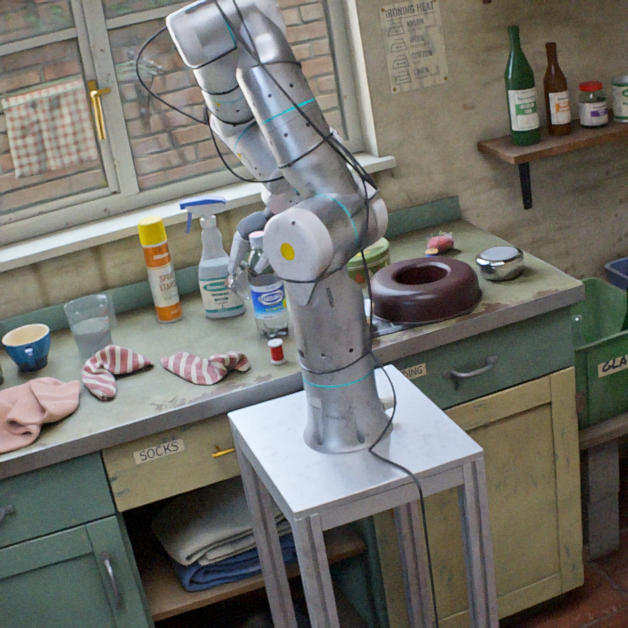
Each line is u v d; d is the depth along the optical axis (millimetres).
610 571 2895
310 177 1870
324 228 1811
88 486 2168
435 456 1889
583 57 2898
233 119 2120
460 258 2638
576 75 2908
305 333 1896
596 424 2826
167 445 2198
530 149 2737
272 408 2146
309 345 1901
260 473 2007
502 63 2823
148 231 2477
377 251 2574
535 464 2538
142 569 2540
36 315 2594
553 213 3017
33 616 2225
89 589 2249
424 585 2397
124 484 2193
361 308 1899
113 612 2278
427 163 2841
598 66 2922
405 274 2465
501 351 2397
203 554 2409
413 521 2330
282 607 2304
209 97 2064
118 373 2318
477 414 2428
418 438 1954
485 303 2377
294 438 2025
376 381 2180
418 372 2341
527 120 2744
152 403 2191
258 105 1861
